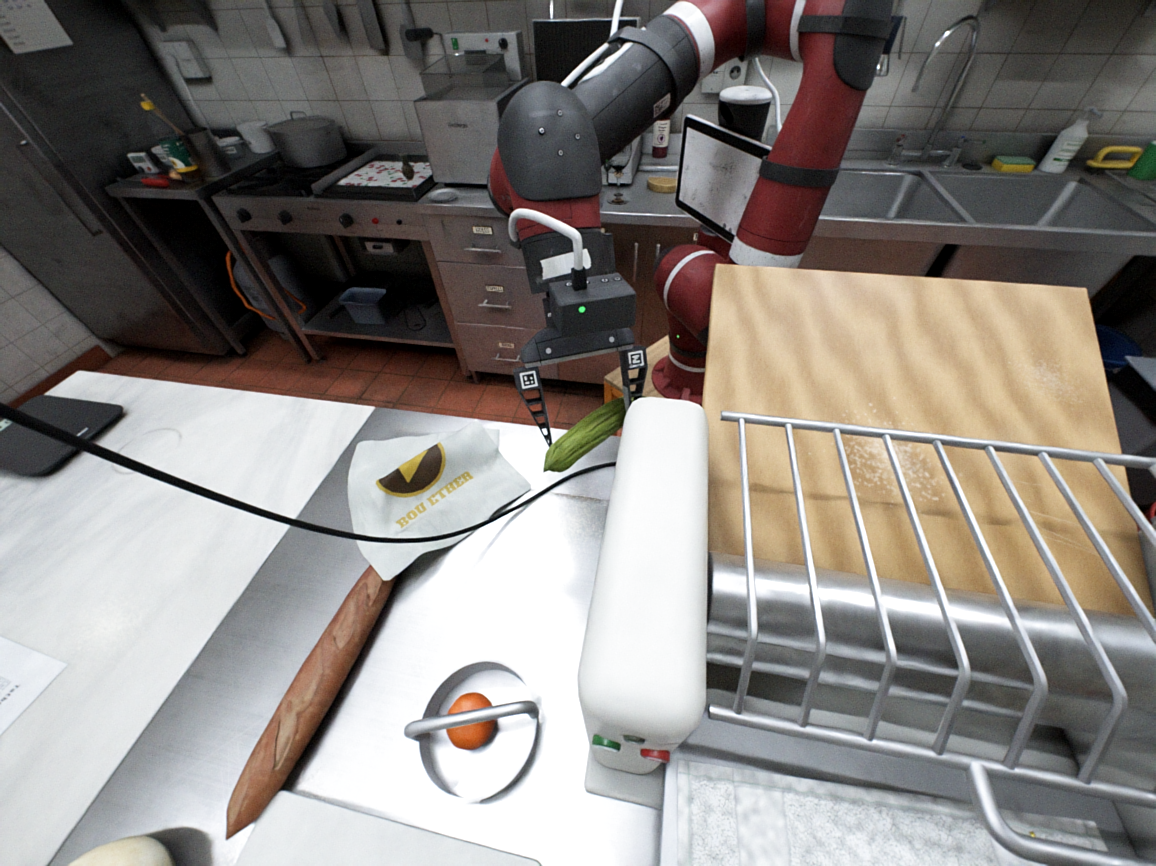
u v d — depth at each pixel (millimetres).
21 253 1974
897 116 1593
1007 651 280
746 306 475
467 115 1412
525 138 378
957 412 416
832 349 449
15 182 1690
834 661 345
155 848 400
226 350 2349
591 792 409
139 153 1783
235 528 663
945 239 1307
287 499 696
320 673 495
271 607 580
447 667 525
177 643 552
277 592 594
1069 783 215
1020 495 387
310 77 1853
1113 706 204
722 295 482
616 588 252
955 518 387
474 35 1506
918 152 1598
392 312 2248
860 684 346
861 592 303
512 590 587
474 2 1578
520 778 452
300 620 568
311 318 2434
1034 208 1613
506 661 528
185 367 2353
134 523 674
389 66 1772
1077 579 362
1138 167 1397
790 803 366
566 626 554
